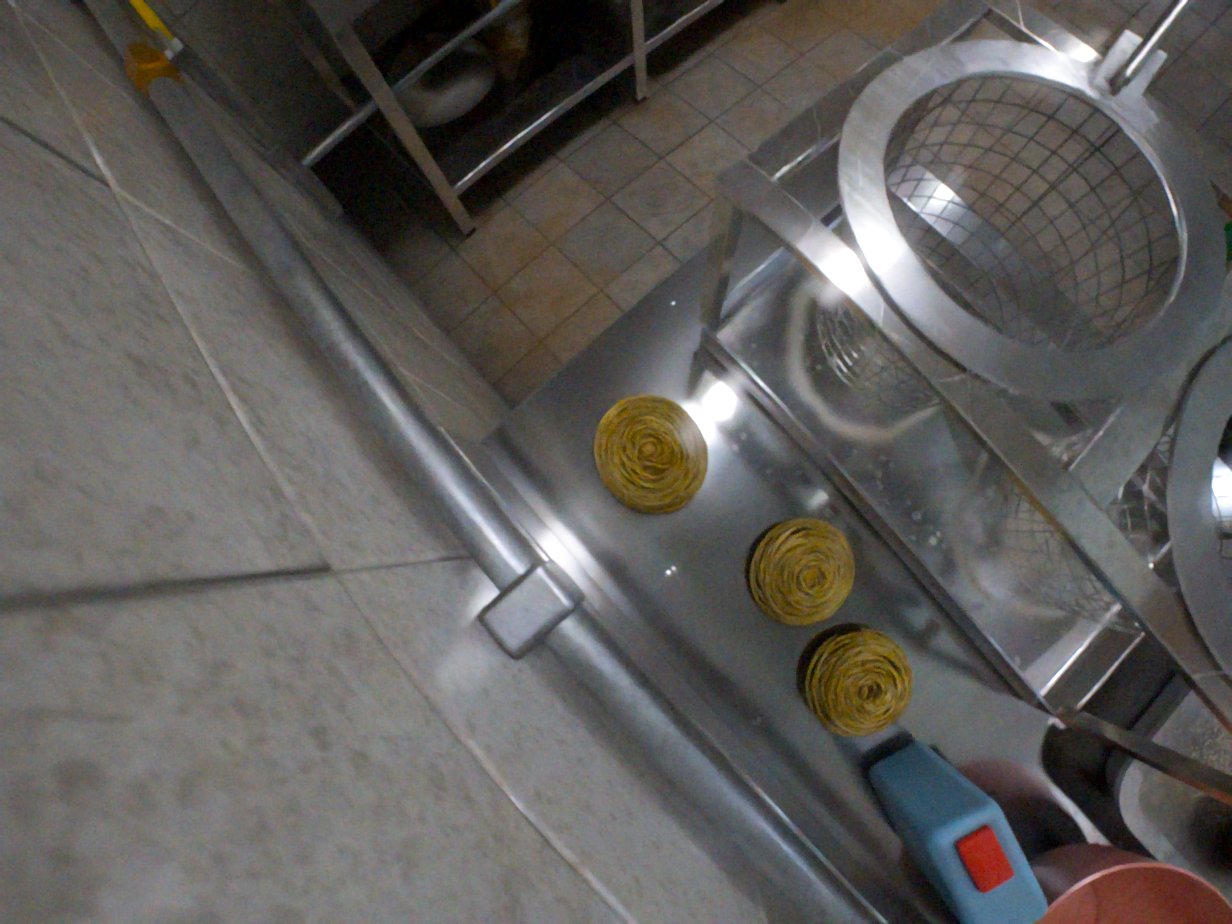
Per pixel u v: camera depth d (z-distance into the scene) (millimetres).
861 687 267
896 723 286
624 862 127
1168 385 143
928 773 241
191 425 111
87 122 175
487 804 104
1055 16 1191
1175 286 145
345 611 116
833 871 224
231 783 61
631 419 298
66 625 56
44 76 166
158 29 257
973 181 1145
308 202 696
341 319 207
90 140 166
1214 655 128
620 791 162
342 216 1096
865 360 315
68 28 242
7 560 54
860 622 297
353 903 62
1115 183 1106
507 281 1228
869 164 161
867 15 1246
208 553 89
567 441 331
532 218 1245
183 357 128
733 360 299
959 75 163
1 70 138
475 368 1144
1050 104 1154
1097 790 264
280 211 433
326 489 153
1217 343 143
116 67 276
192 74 471
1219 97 1107
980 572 289
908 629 293
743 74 1253
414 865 75
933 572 268
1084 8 1186
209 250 203
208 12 891
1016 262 317
